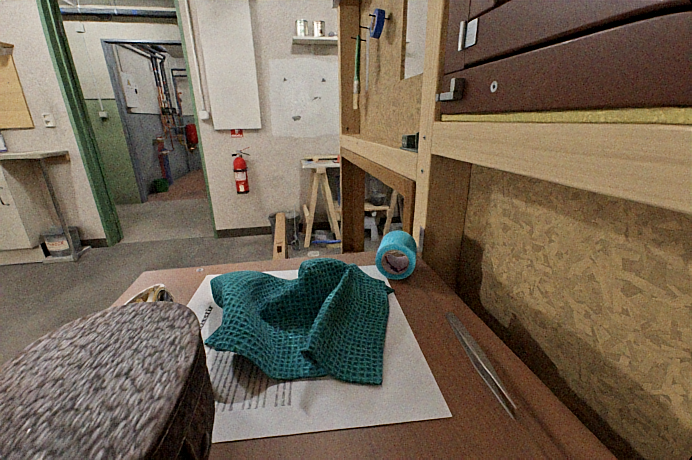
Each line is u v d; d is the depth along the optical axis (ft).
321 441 0.661
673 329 0.730
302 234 9.135
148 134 15.796
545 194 1.068
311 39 7.631
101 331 0.663
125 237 9.667
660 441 0.768
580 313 0.970
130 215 11.966
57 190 8.200
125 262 7.929
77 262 7.979
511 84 0.901
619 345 0.859
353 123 3.678
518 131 0.871
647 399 0.797
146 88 15.959
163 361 0.579
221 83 7.920
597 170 0.656
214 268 1.449
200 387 0.615
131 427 0.457
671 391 0.741
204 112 8.073
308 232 8.551
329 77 8.459
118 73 12.830
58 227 8.304
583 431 0.674
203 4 7.289
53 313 5.844
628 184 0.599
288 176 9.204
